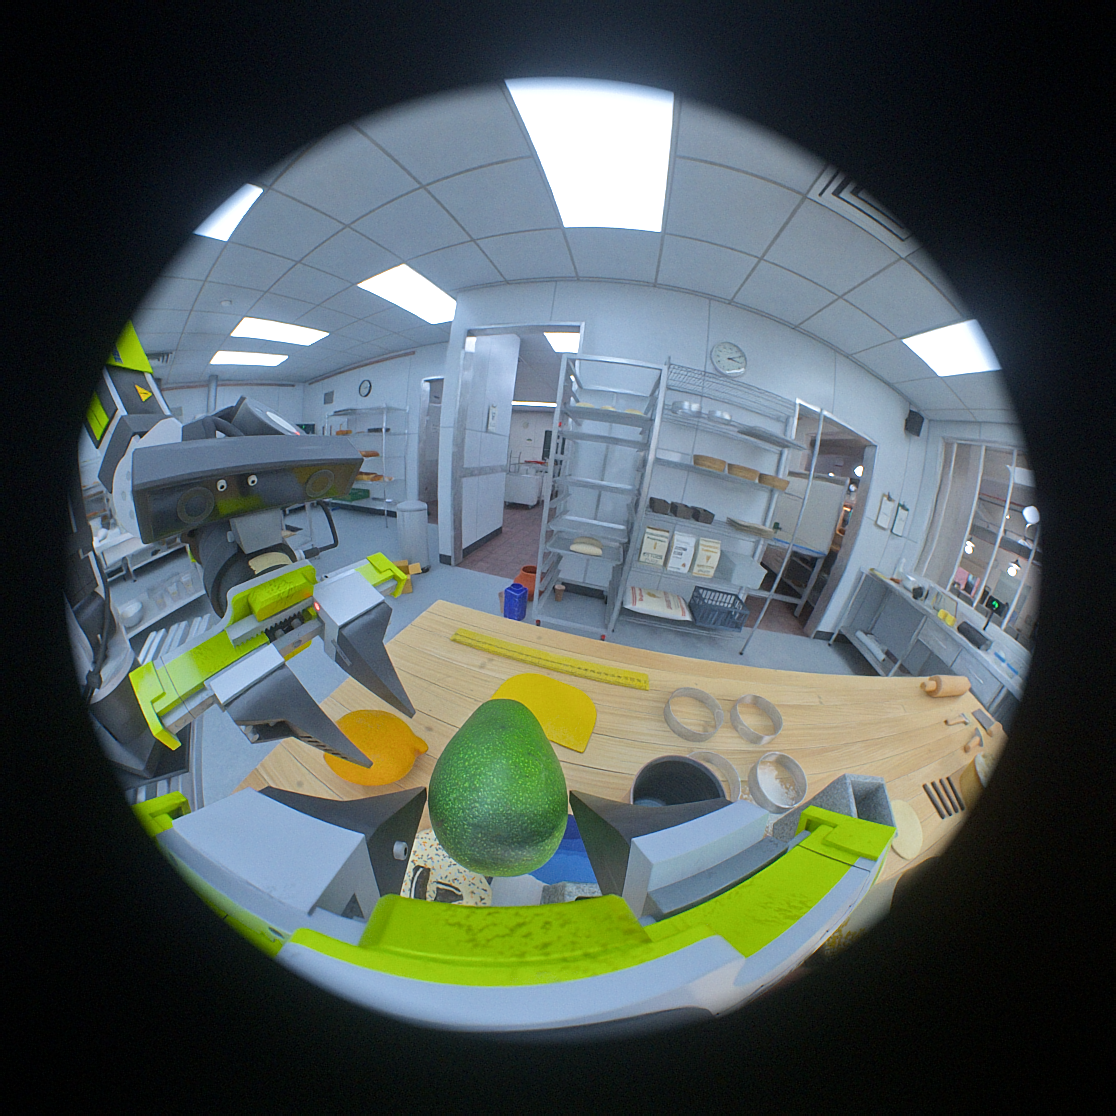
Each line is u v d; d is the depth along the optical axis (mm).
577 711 302
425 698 289
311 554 151
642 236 804
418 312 1888
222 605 77
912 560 1223
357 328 1962
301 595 104
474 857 57
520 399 6926
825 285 527
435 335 2558
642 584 2245
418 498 3760
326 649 126
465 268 1257
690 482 1853
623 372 1668
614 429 1848
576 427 1852
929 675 757
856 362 988
